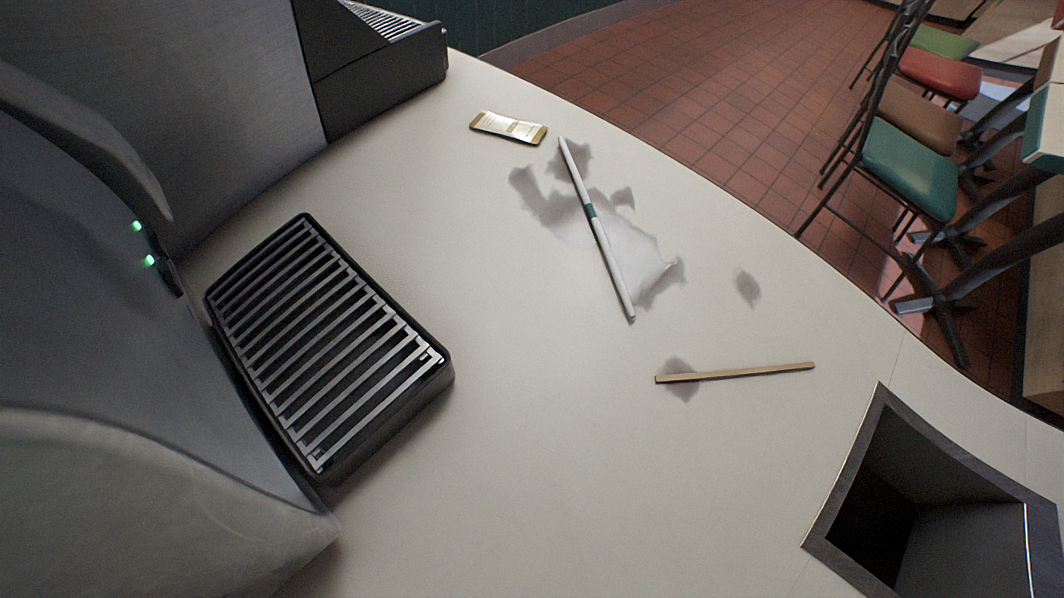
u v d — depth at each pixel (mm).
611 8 2424
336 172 441
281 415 274
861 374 336
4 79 112
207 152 338
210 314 309
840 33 3092
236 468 149
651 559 262
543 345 345
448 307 359
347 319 346
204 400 170
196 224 370
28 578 91
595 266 386
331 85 413
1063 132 896
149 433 97
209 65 289
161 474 102
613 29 2504
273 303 351
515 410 317
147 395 111
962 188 1966
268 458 210
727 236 411
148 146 285
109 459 86
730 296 375
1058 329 1220
